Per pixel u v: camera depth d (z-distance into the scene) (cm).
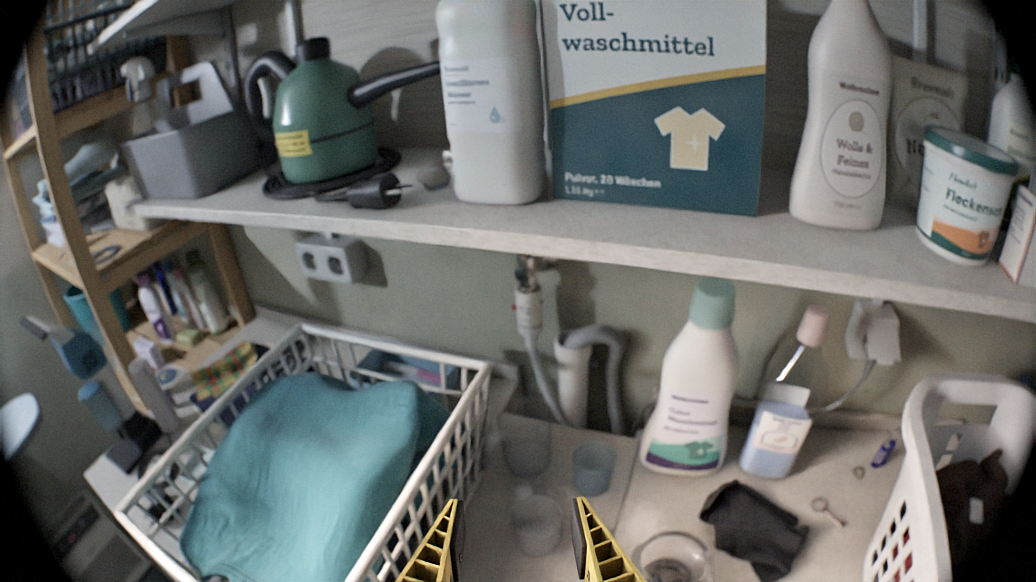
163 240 81.1
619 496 60.4
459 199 46.8
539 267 71.3
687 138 38.5
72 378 104.8
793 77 46.2
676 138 38.9
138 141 58.0
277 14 66.3
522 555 53.6
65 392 101.5
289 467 47.5
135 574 95.5
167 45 72.4
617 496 60.4
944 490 33.6
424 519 56.8
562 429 72.5
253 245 96.7
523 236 39.4
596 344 75.1
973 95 35.3
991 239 26.9
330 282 91.7
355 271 82.4
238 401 79.6
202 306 102.4
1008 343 45.0
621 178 42.3
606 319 72.2
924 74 34.5
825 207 36.1
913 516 30.7
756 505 52.6
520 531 56.9
